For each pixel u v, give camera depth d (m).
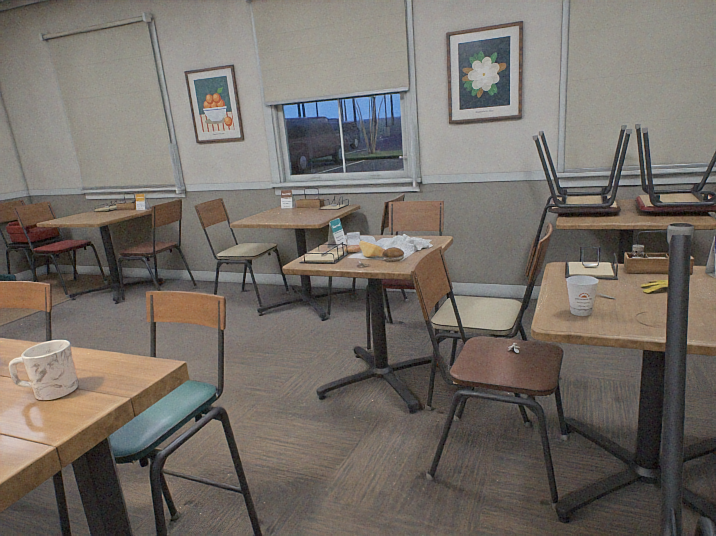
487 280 3.985
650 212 2.868
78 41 4.794
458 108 3.686
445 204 3.939
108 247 4.833
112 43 4.653
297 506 1.986
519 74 3.463
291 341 3.494
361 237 2.937
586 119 3.373
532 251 3.185
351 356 3.195
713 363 2.761
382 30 3.706
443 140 3.805
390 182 4.006
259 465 2.245
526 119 3.546
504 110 3.572
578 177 3.513
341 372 3.003
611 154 3.377
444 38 3.600
